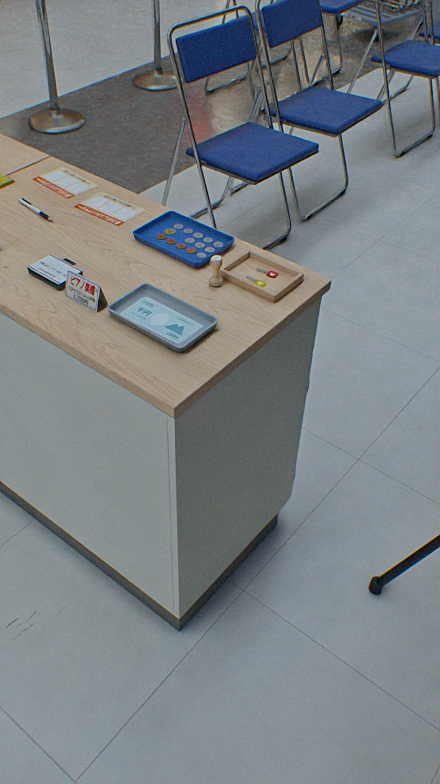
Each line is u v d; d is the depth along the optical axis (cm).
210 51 262.9
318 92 322.8
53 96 388.9
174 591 166.3
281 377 155.8
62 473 171.2
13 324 145.5
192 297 147.4
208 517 158.8
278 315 143.6
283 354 150.9
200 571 170.2
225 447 148.8
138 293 146.4
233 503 167.2
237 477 161.8
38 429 166.2
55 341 138.0
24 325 142.6
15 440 179.2
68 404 149.1
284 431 172.7
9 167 187.6
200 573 170.8
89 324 139.9
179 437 130.1
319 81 454.3
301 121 299.9
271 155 271.5
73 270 150.2
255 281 151.2
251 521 183.4
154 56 438.1
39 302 144.7
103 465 154.2
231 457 153.8
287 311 144.7
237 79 452.2
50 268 150.5
